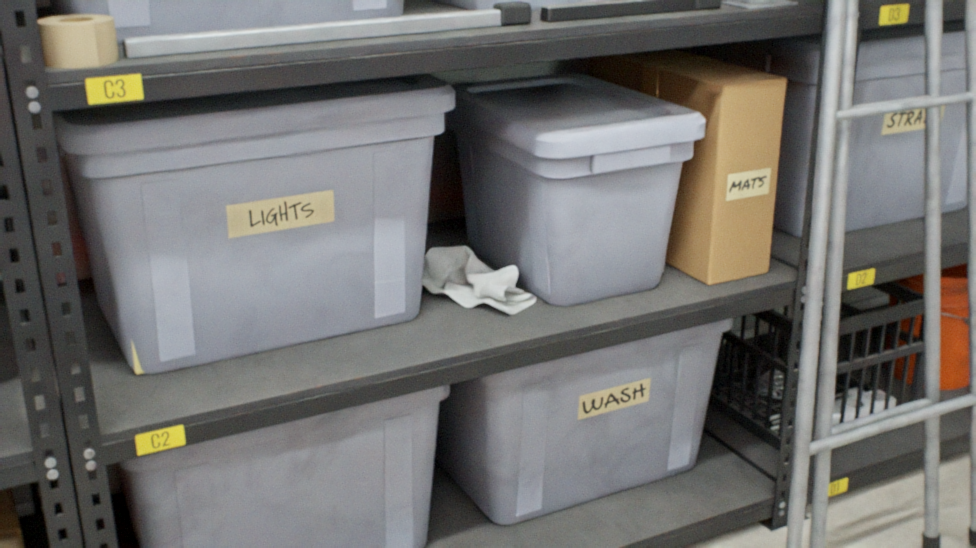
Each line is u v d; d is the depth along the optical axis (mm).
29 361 1315
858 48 1762
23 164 1241
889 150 2058
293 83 1358
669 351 1952
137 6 1389
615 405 1942
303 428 1644
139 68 1269
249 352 1603
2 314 1754
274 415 1495
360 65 1391
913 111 2044
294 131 1489
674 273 1904
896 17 1784
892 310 2131
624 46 1563
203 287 1527
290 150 1495
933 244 1797
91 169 1389
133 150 1398
